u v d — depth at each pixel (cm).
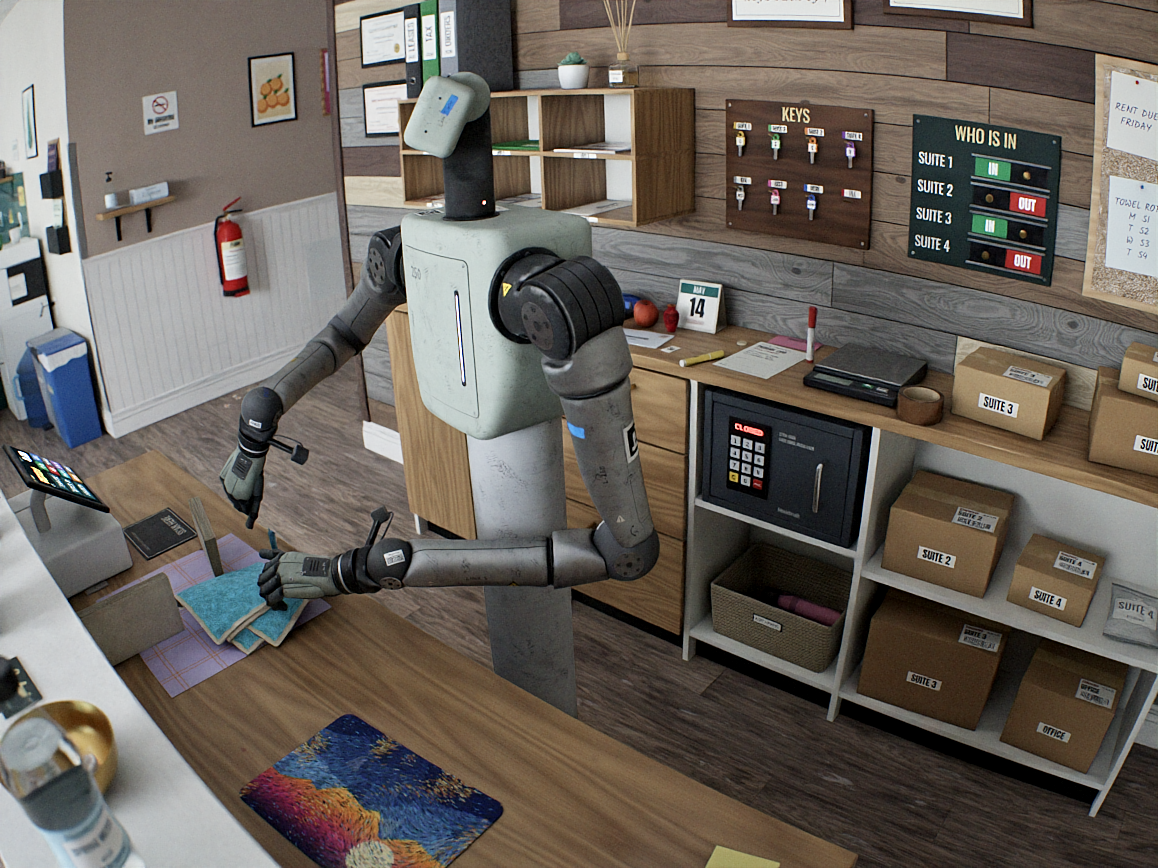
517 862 83.1
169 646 116.4
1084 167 145.9
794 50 180.4
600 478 106.9
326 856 82.2
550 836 86.7
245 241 416.0
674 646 233.5
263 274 431.1
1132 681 169.9
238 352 430.7
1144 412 130.8
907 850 158.4
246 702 106.2
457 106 98.2
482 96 102.5
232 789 90.6
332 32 283.6
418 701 108.1
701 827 87.1
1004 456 147.9
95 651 69.3
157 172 361.4
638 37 206.1
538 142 226.4
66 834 38.8
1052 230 155.2
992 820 161.8
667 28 199.6
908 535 173.3
